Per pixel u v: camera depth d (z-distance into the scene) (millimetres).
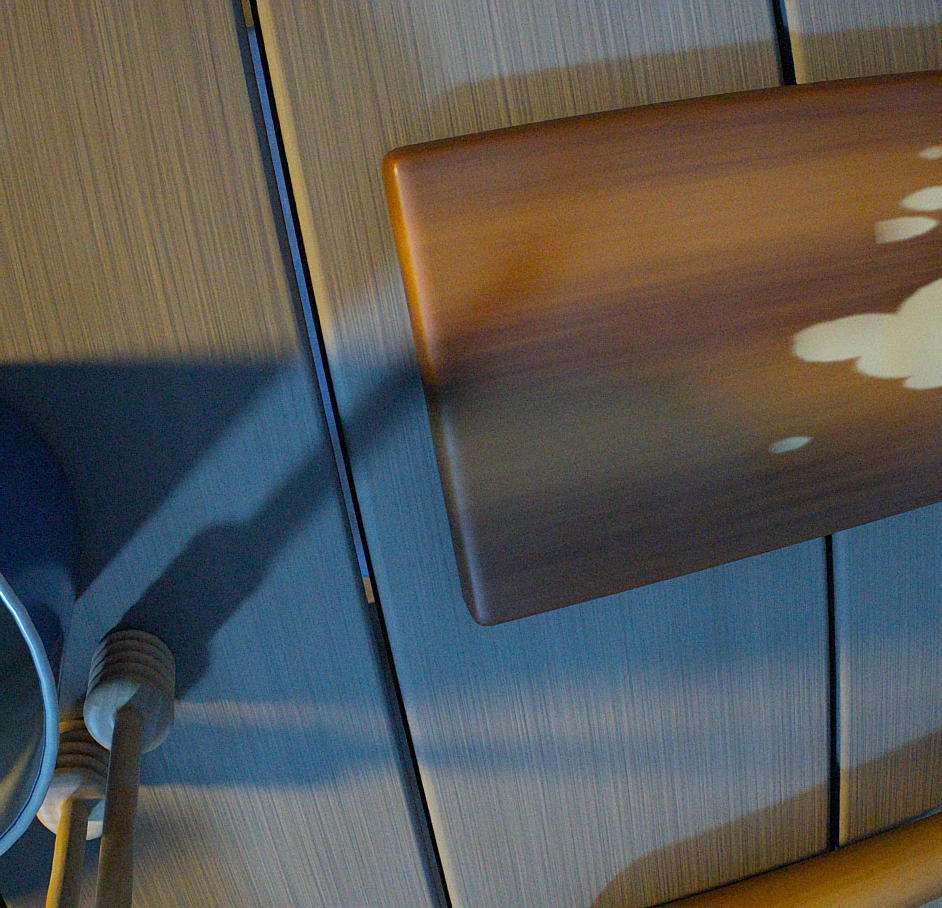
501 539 261
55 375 246
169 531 262
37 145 230
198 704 277
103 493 256
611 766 307
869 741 325
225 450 259
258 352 254
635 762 308
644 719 304
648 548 269
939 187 256
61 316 242
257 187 242
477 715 293
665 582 292
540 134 235
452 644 285
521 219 239
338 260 250
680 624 297
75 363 246
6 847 189
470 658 287
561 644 291
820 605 304
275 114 251
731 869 329
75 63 226
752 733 313
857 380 267
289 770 288
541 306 246
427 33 239
